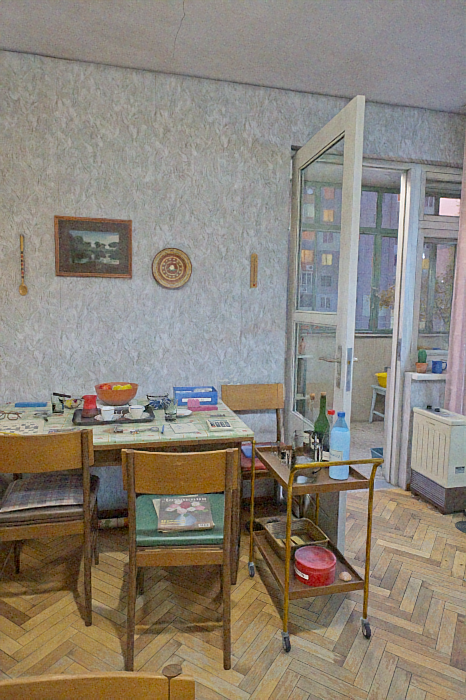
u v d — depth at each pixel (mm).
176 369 2752
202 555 1645
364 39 2200
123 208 2583
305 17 2042
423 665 1666
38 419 2154
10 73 2380
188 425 2076
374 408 5053
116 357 2660
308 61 2410
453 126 3029
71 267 2537
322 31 2144
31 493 1929
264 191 2768
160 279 2652
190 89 2604
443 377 3145
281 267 2844
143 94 2546
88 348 2617
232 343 2819
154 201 2620
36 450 1717
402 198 3168
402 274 3193
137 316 2664
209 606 1967
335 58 2375
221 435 1972
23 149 2431
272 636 1797
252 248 2787
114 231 2571
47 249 2510
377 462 1662
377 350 5092
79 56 2404
